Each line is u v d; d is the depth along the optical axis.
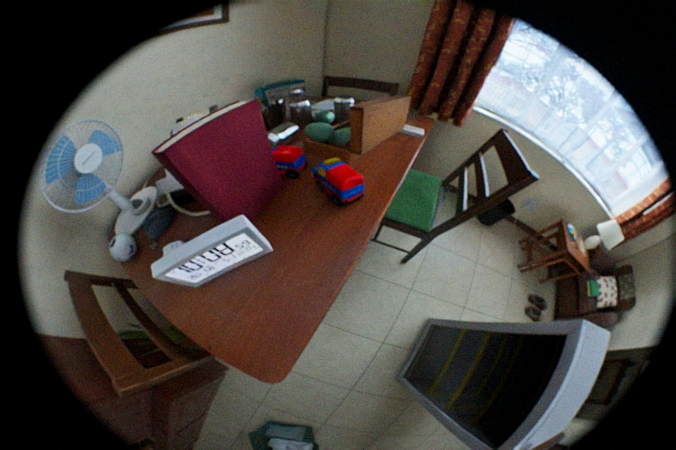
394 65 0.510
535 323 0.304
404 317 0.955
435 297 1.013
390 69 0.550
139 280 0.235
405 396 0.731
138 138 0.227
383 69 0.562
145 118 0.192
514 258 1.172
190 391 0.350
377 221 0.326
